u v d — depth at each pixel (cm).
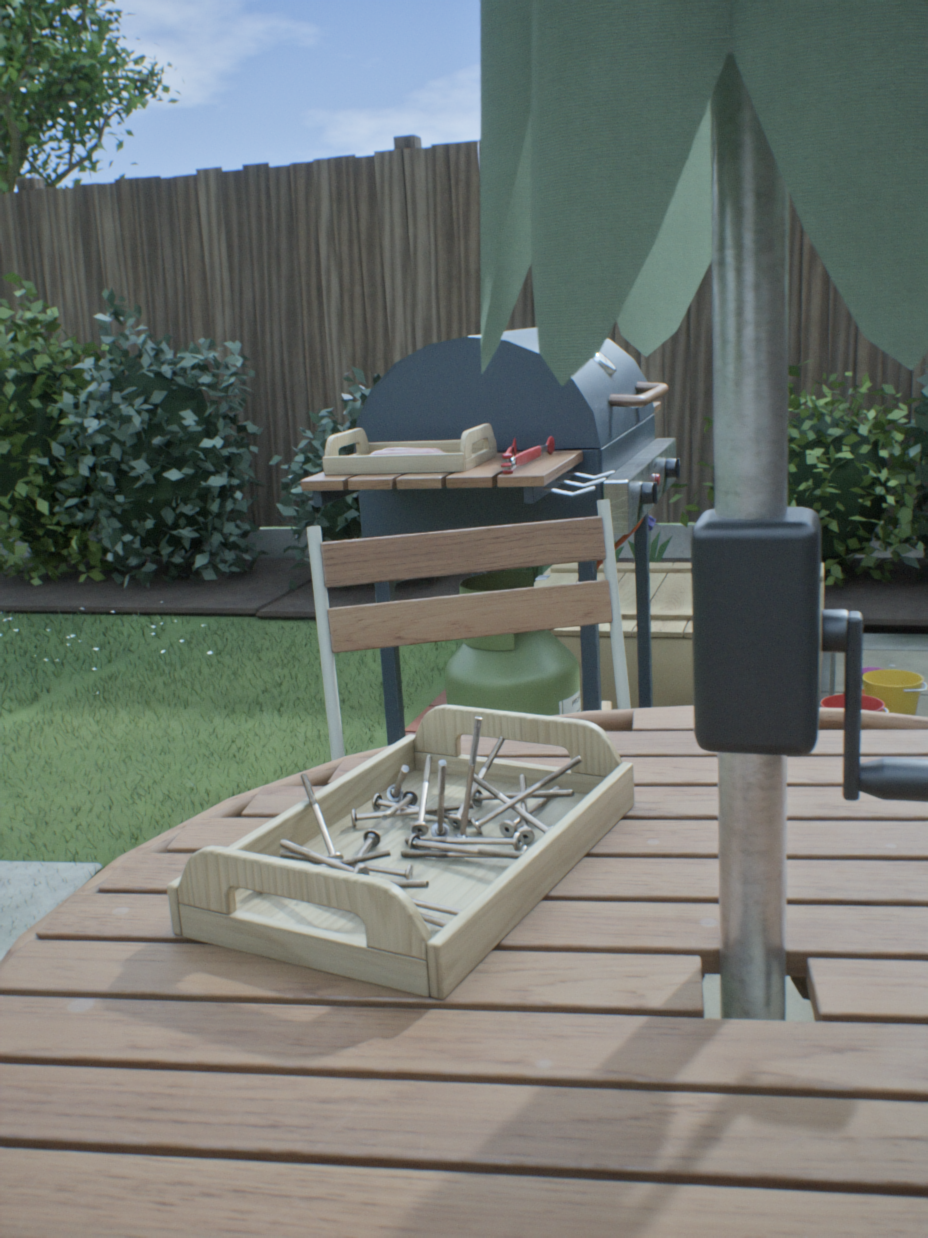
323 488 195.8
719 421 64.1
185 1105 61.2
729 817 69.0
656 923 76.1
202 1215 53.5
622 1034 64.8
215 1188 55.1
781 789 68.3
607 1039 64.4
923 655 376.0
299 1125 59.1
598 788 88.7
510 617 166.3
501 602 166.1
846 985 68.0
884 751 101.8
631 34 50.4
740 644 65.0
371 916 70.0
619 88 50.9
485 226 63.9
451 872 83.2
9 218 592.3
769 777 67.6
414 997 69.6
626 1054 63.0
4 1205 54.9
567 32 51.3
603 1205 52.6
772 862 69.0
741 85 59.1
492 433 208.8
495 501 220.3
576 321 53.5
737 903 69.8
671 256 75.9
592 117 51.4
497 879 75.5
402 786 99.0
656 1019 65.9
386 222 538.6
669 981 69.5
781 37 49.3
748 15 49.9
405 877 81.6
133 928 79.7
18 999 72.0
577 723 93.9
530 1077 61.9
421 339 547.3
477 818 90.5
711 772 99.7
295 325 563.4
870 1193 53.2
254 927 74.8
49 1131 59.8
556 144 52.7
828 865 82.3
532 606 166.8
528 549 166.7
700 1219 51.4
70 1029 68.5
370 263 545.5
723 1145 55.8
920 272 49.6
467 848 83.8
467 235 530.0
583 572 218.8
